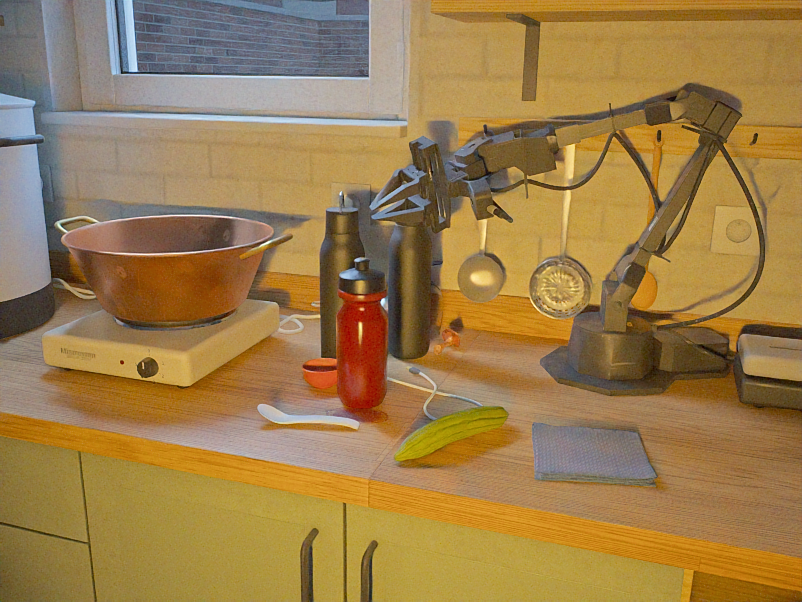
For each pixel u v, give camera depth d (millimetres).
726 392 1192
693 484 919
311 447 997
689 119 1161
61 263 1753
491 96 1367
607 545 843
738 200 1283
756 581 800
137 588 1120
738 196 1281
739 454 994
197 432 1034
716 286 1329
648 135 1285
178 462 1007
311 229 1547
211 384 1194
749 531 824
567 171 1325
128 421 1063
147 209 1660
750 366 1114
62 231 1308
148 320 1214
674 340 1258
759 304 1314
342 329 1080
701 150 1146
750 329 1315
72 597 1169
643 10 1067
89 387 1176
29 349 1334
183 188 1618
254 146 1540
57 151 1696
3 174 1327
